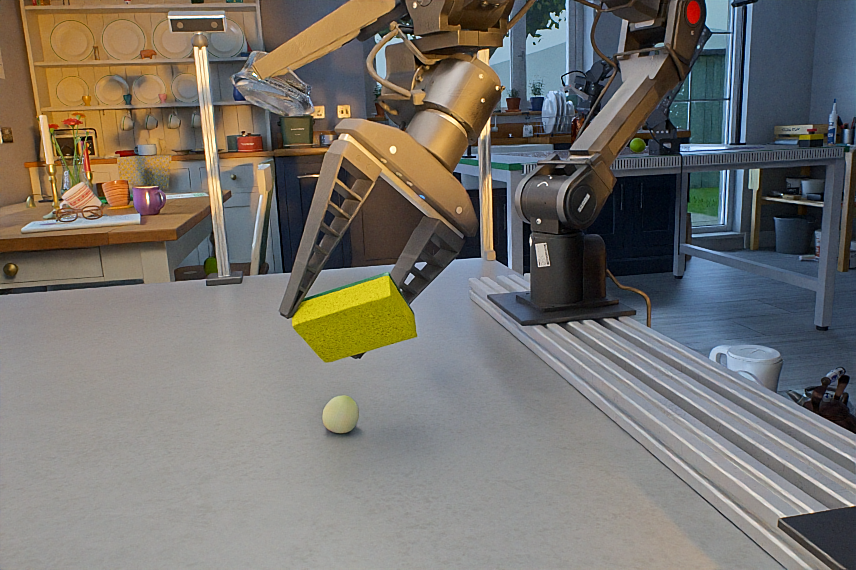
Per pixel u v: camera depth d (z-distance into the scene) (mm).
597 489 475
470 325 890
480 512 452
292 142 4374
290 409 639
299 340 857
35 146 4110
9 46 3850
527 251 4398
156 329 937
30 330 960
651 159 2809
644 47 908
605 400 596
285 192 4069
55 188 2181
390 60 621
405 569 396
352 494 482
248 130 4496
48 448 578
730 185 5308
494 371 716
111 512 472
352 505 468
